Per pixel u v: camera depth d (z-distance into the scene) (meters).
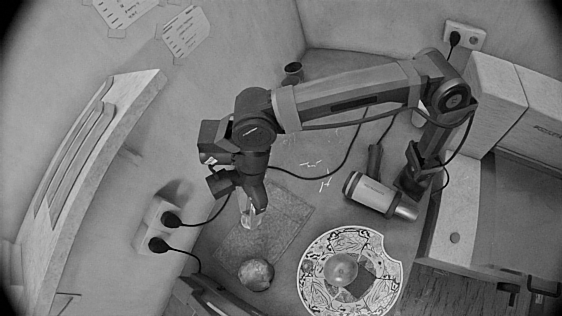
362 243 0.489
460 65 0.668
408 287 1.078
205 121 0.306
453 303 0.916
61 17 0.175
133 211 0.432
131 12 0.284
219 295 0.480
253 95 0.264
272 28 0.722
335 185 0.628
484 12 0.427
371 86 0.225
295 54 0.940
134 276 0.450
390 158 0.618
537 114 0.257
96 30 0.241
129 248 0.431
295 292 0.508
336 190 0.619
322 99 0.240
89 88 0.271
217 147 0.299
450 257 0.401
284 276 0.537
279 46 0.804
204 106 0.570
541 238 0.321
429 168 0.399
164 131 0.472
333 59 0.910
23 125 0.175
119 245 0.401
